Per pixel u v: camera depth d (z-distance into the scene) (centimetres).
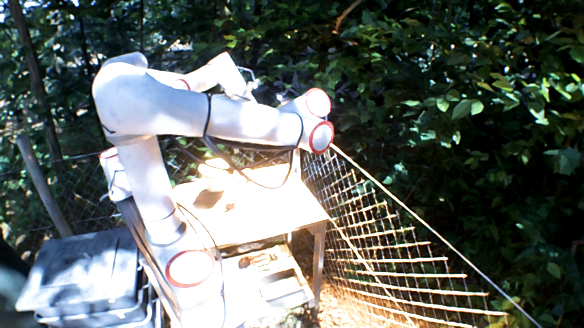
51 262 88.3
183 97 40.8
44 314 76.1
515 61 89.1
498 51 77.3
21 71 157.9
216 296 57.7
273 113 53.7
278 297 136.7
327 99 75.0
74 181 175.7
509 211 130.5
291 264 161.0
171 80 85.3
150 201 55.7
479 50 82.9
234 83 93.2
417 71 128.7
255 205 120.0
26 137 112.7
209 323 58.8
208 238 101.3
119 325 89.8
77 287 80.9
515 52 87.3
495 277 142.9
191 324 59.0
